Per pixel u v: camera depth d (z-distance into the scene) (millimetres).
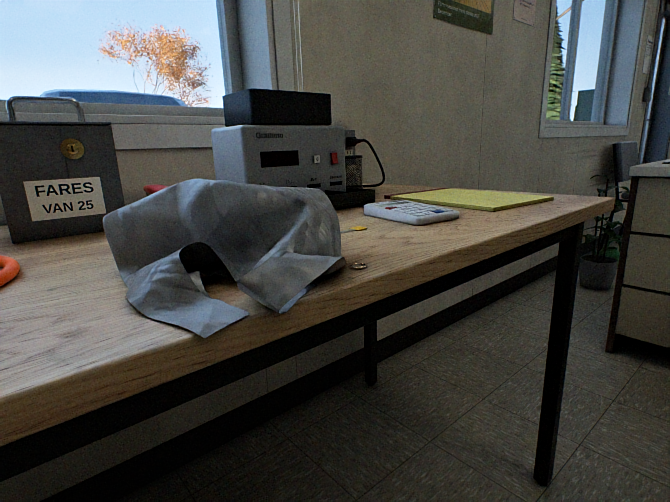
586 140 2719
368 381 1491
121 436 1019
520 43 1948
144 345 268
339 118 1300
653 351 1664
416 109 1537
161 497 1043
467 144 1802
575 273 889
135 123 916
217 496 1040
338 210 809
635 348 1693
